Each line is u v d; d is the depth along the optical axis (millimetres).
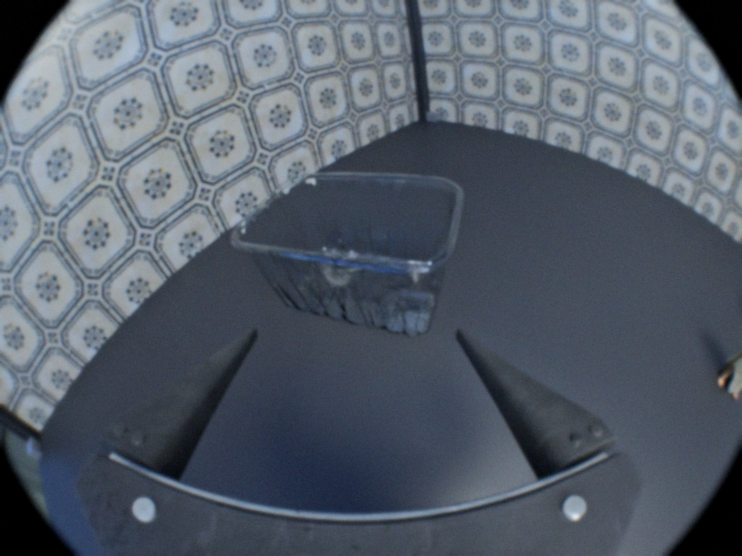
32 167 115
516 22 380
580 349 200
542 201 370
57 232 182
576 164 465
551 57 395
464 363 219
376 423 194
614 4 172
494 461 156
